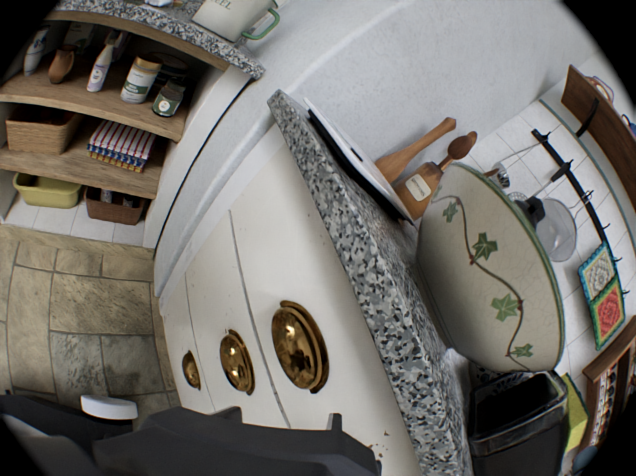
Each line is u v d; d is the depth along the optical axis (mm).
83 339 384
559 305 52
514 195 395
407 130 404
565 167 257
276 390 214
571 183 261
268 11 251
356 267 137
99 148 371
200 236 415
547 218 338
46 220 330
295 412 185
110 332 490
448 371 124
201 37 199
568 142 243
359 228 139
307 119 225
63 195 364
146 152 476
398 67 252
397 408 123
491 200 92
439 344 136
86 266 508
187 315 413
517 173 407
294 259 212
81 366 327
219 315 305
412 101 328
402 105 335
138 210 612
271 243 238
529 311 69
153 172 562
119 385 410
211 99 359
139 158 473
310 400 175
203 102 358
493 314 90
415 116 368
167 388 546
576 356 186
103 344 444
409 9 144
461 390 134
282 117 218
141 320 617
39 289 286
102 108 237
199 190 425
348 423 145
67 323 353
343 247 146
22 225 220
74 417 152
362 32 188
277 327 183
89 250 528
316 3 281
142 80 281
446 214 131
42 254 334
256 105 315
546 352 59
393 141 427
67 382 244
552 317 56
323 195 163
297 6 349
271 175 257
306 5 312
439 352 126
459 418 97
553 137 288
